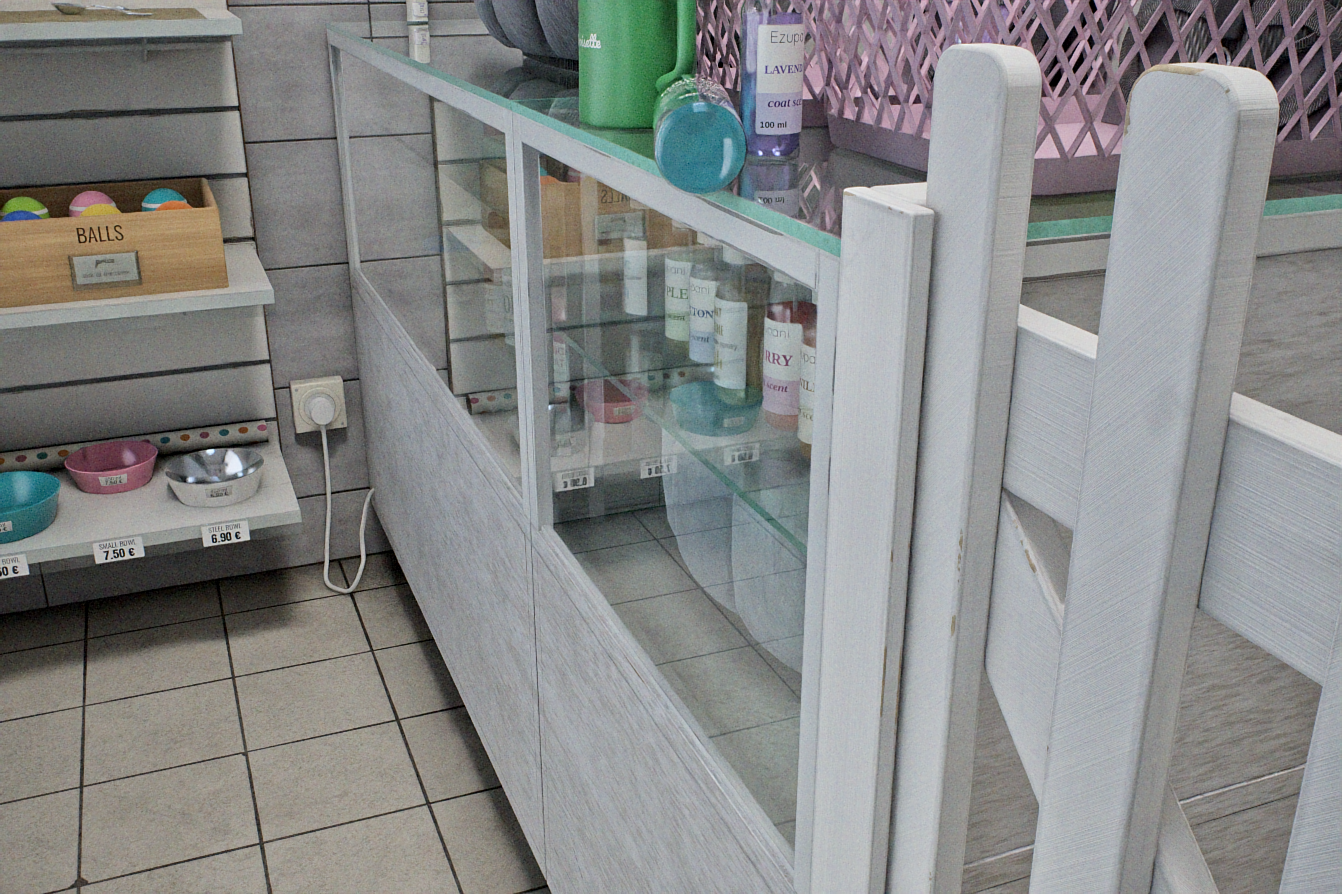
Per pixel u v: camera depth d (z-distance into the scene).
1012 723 0.564
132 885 1.519
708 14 0.955
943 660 0.575
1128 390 0.439
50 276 1.693
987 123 0.491
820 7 0.798
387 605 2.149
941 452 0.553
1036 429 0.519
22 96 1.851
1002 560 0.554
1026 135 0.490
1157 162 0.412
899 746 0.624
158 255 1.734
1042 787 0.519
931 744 0.595
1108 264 0.440
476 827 1.618
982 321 0.513
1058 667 0.497
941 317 0.539
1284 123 0.774
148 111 1.924
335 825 1.621
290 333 2.131
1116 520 0.454
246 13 1.944
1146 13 0.879
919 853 0.620
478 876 1.534
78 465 1.968
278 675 1.947
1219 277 0.399
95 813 1.642
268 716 1.845
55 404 2.010
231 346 2.081
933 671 0.585
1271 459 0.409
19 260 1.672
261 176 2.031
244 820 1.630
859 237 0.564
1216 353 0.409
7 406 1.985
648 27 0.886
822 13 0.801
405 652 2.010
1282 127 0.781
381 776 1.715
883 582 0.587
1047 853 0.521
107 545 1.780
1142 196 0.420
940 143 0.522
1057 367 0.502
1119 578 0.457
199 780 1.706
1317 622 0.401
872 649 0.606
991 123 0.489
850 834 0.656
